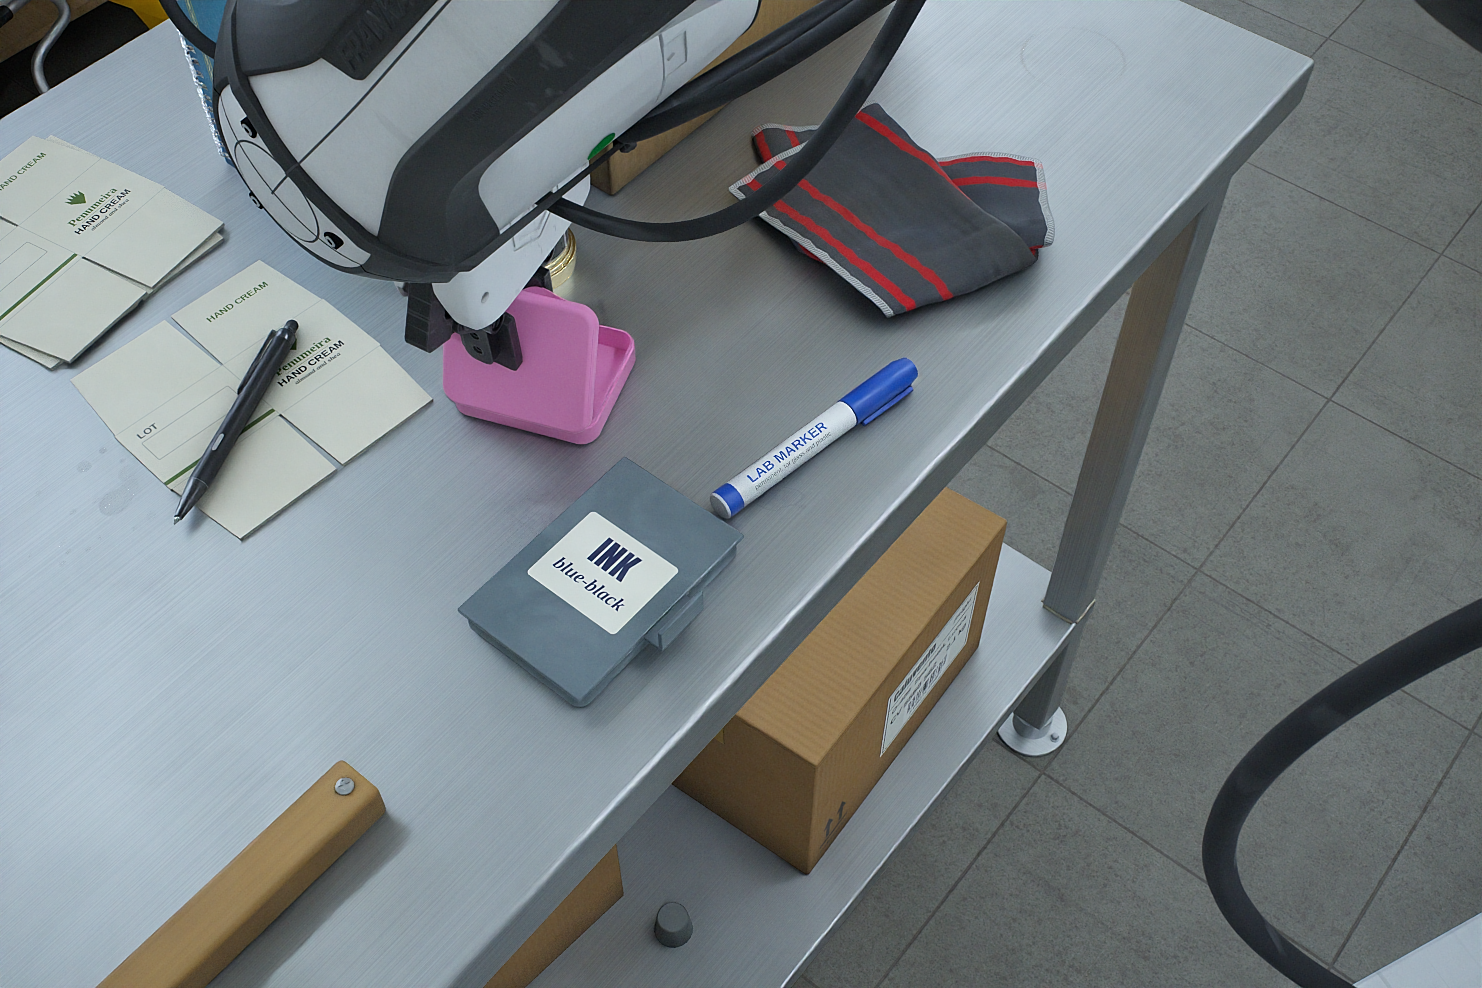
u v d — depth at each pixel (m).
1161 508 1.854
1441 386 1.969
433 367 0.839
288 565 0.762
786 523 0.777
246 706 0.715
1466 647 0.219
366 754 0.701
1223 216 2.153
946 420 0.817
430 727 0.709
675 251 0.892
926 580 1.263
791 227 0.887
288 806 0.685
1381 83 2.325
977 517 1.300
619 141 0.529
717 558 0.746
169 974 0.618
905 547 1.282
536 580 0.738
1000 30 1.013
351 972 0.641
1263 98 0.973
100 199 0.910
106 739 0.705
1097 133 0.953
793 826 1.267
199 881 0.665
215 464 0.786
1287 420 1.935
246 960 0.644
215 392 0.825
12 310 0.857
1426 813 1.620
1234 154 0.953
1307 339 2.017
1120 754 1.660
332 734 0.707
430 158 0.404
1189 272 1.114
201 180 0.926
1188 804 1.626
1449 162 2.221
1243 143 0.957
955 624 1.322
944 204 0.888
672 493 0.769
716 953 1.283
